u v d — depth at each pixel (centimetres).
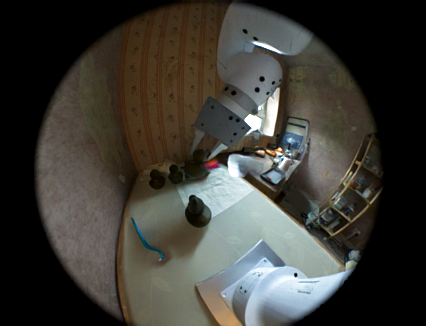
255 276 6.9
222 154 71.5
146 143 42.6
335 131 35.3
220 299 5.5
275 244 14.4
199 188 34.7
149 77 23.6
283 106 86.7
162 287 6.8
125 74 15.9
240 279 8.5
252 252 13.4
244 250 14.8
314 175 76.6
